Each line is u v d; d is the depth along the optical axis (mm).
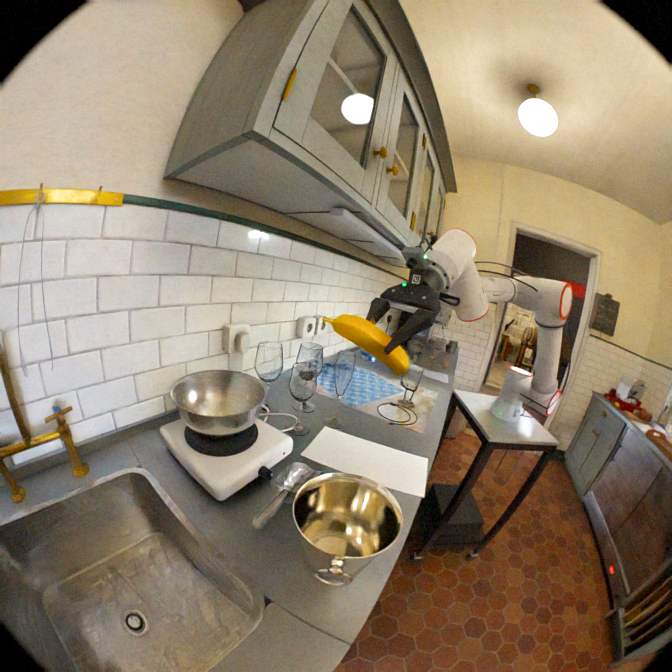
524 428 827
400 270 1976
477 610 658
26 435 162
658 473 524
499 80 703
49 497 174
